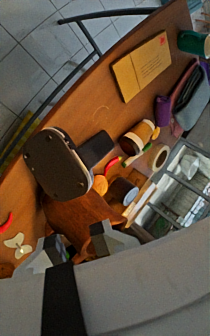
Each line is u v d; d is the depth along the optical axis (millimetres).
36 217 457
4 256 443
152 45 392
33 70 906
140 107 510
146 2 1051
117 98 435
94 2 850
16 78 868
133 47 377
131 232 2440
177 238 75
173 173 2561
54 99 1099
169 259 66
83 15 666
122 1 945
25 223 441
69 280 65
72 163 297
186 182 2417
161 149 674
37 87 981
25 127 883
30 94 976
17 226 427
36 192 417
